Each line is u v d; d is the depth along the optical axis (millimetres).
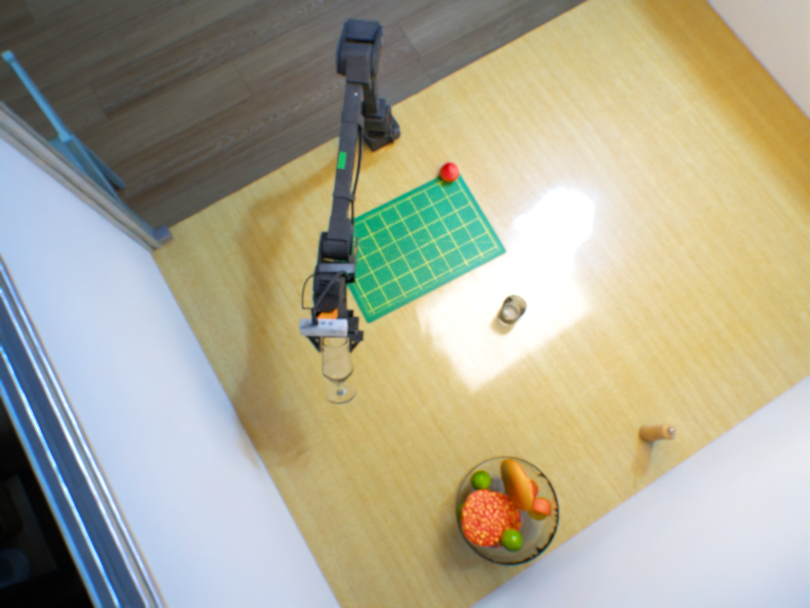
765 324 1661
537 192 1756
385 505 1544
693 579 941
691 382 1622
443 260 1703
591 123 1811
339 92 2826
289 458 1572
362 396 1612
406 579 1502
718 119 1815
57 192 1216
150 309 1381
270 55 2874
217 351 1641
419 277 1691
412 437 1586
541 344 1647
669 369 1631
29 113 2797
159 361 1224
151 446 939
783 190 1759
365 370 1629
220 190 2704
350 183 1239
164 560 771
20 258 874
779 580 797
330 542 1522
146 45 2887
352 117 1233
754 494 1108
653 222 1734
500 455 1575
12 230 903
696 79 1848
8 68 2855
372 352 1641
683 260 1706
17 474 2291
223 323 1660
